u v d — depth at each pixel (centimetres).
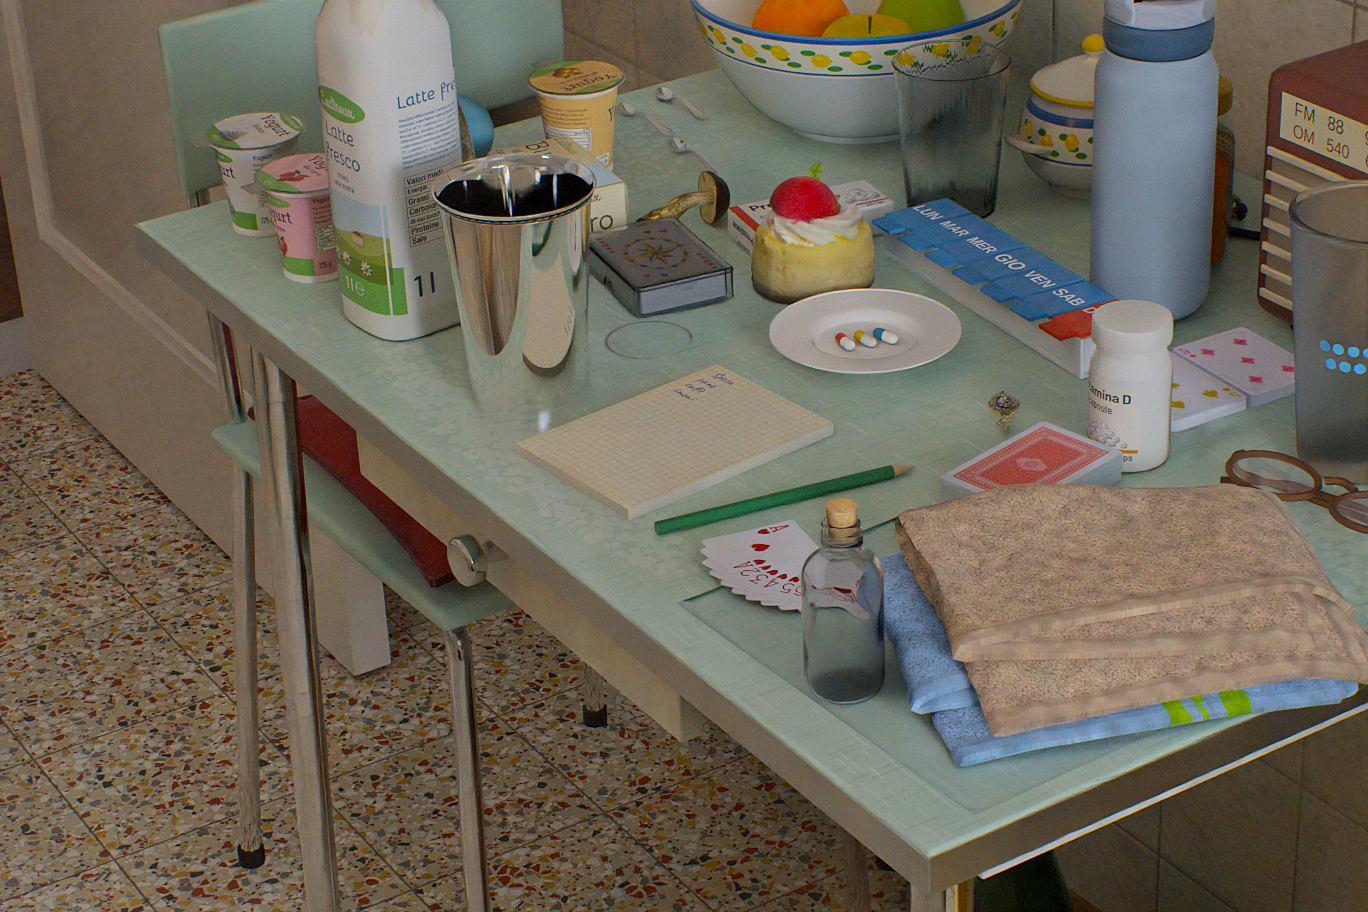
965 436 163.1
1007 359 171.5
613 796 265.8
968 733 134.6
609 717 277.6
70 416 340.1
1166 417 157.7
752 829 260.2
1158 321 155.3
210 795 268.8
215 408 296.9
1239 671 135.7
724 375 169.6
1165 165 168.6
